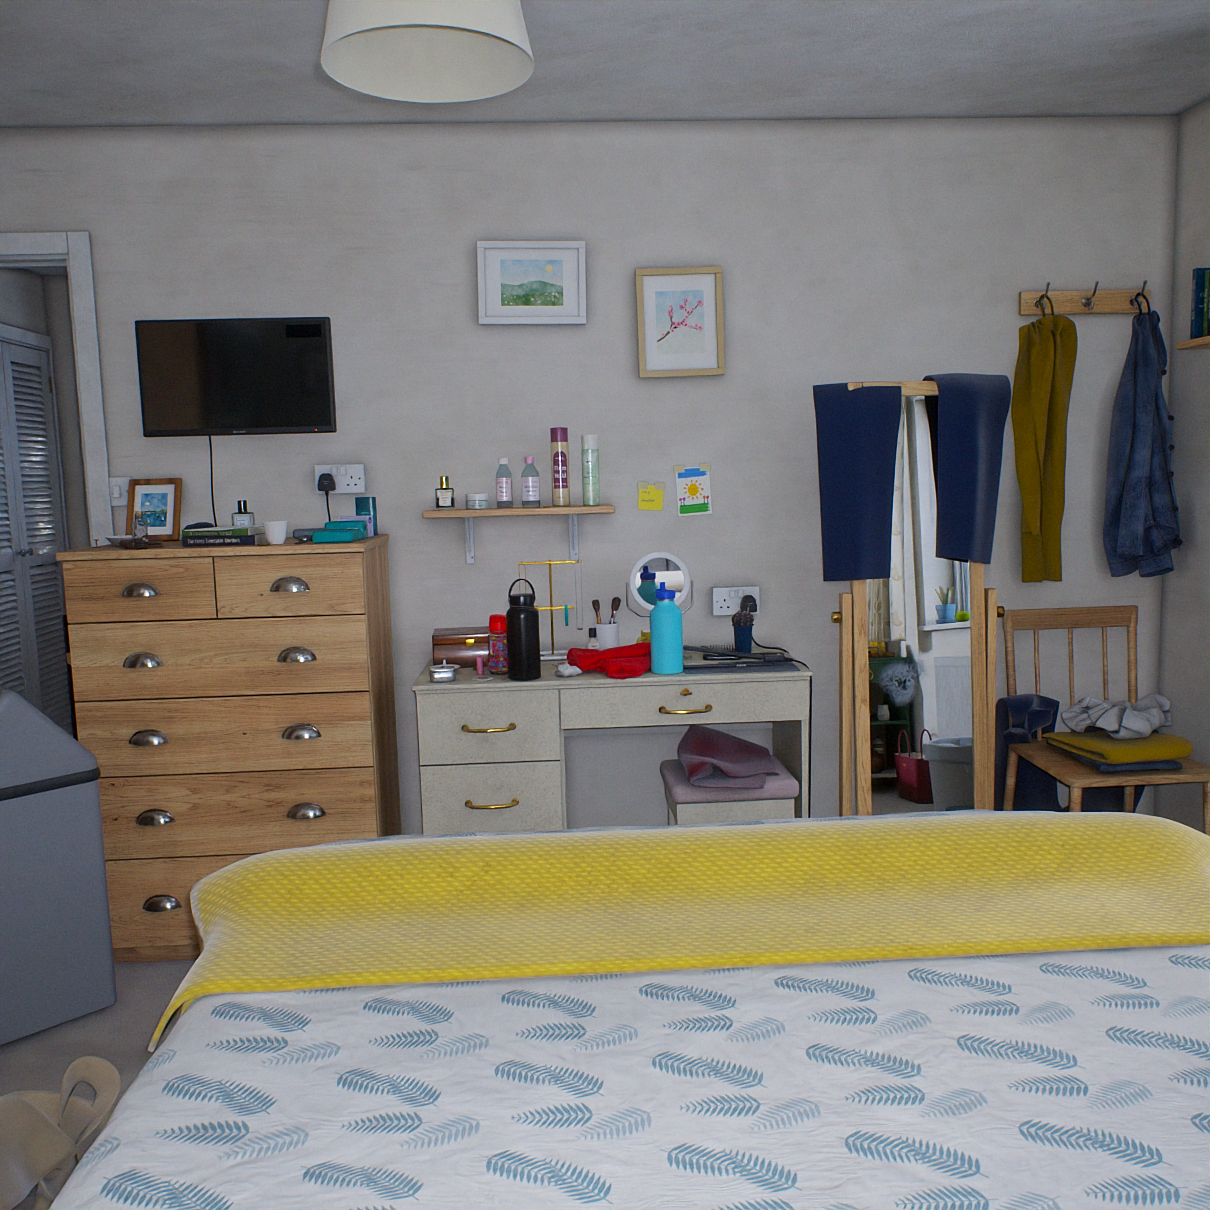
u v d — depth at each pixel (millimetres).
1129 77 2949
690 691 2970
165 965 2985
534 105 3046
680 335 3268
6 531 4915
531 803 2984
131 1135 1126
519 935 1544
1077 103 3153
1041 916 1563
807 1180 1033
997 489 3154
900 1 2425
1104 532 3364
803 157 3247
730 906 1622
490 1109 1160
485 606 3356
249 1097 1194
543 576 3355
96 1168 1073
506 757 2964
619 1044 1283
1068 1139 1082
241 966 1477
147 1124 1145
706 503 3354
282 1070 1245
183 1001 1428
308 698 2905
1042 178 3292
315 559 2862
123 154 3142
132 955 3004
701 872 1696
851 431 3123
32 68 2678
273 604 2870
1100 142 3289
